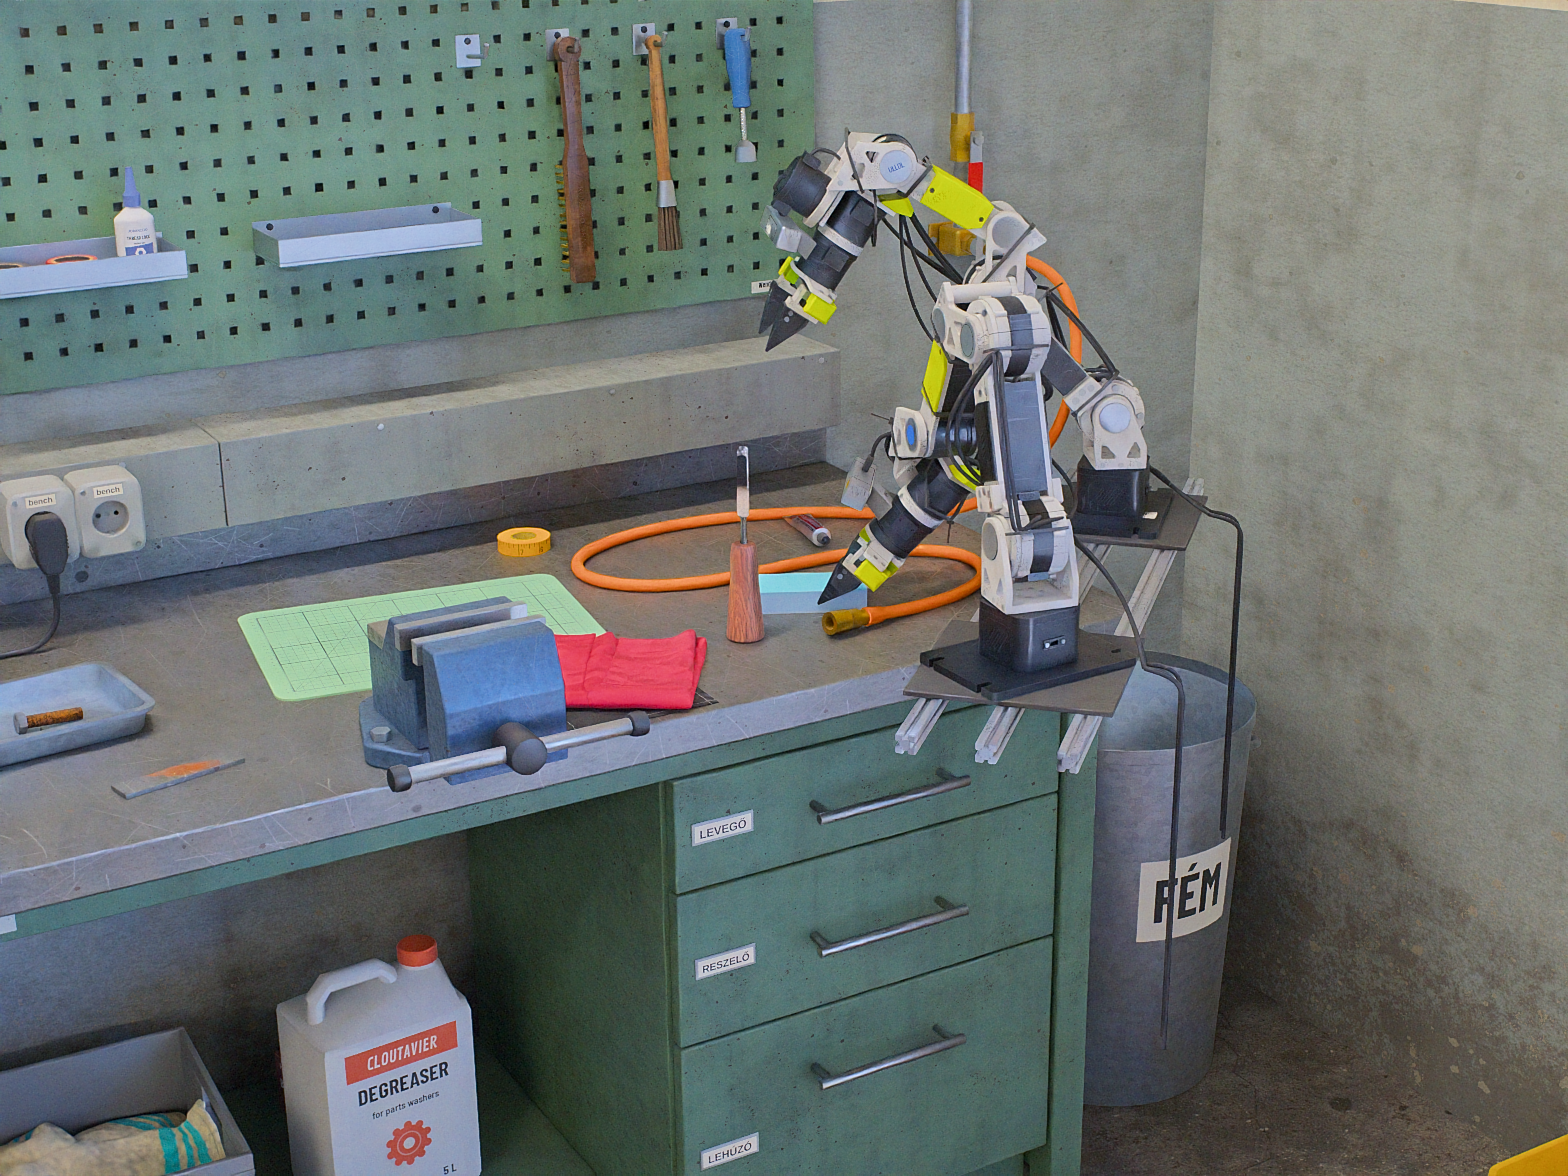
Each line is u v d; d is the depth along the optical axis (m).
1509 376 2.792
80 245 2.423
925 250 3.011
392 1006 2.500
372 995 2.514
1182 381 3.311
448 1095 2.546
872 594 2.507
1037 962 2.580
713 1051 2.374
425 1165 2.554
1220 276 3.230
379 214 2.584
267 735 2.146
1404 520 2.996
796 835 2.347
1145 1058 3.117
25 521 2.325
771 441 2.952
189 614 2.467
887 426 3.063
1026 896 2.541
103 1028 2.728
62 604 2.501
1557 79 2.647
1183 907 3.040
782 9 2.774
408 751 2.052
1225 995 3.431
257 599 2.511
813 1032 2.437
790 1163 2.476
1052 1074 2.649
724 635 2.389
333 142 2.534
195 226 2.482
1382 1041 3.221
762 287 2.873
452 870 2.915
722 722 2.204
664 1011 2.357
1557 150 2.665
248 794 2.019
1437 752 3.020
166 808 1.993
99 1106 2.587
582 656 2.302
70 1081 2.561
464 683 1.948
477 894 2.813
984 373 2.157
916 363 3.057
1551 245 2.698
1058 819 2.542
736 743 2.272
